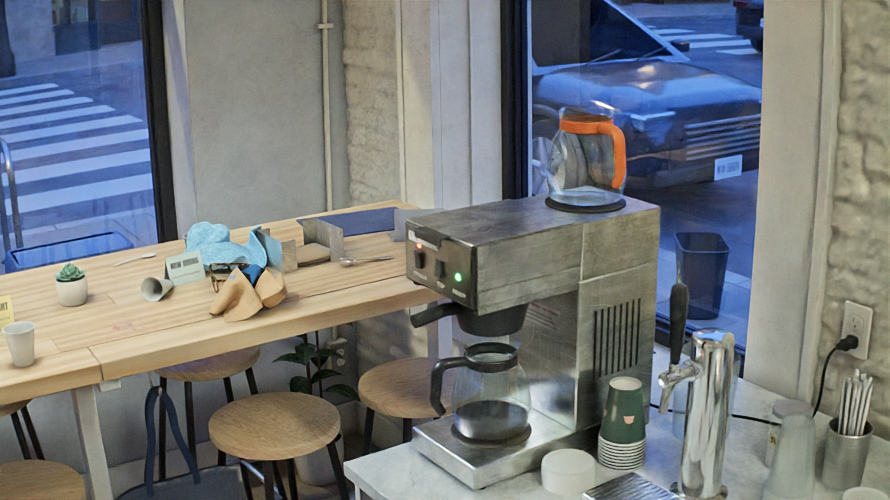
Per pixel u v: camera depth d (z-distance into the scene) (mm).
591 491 1797
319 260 2691
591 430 1965
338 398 3960
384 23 3351
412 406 2572
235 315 2311
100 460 2498
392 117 3421
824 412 2124
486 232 1762
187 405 2828
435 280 1804
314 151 3648
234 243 2735
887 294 1936
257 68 3443
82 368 2049
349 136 3690
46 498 2107
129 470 3504
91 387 2442
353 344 3940
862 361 2017
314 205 3701
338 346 3849
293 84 3536
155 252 2819
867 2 1840
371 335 3846
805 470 1866
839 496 1763
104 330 2249
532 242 1763
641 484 1818
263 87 3474
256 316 2328
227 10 3326
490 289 1736
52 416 3299
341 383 3951
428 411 2567
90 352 2127
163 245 2883
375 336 3823
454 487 1868
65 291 2375
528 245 1760
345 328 3902
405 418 2597
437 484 1880
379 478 1904
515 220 1831
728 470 1887
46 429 3296
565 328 1907
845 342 1977
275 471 3017
